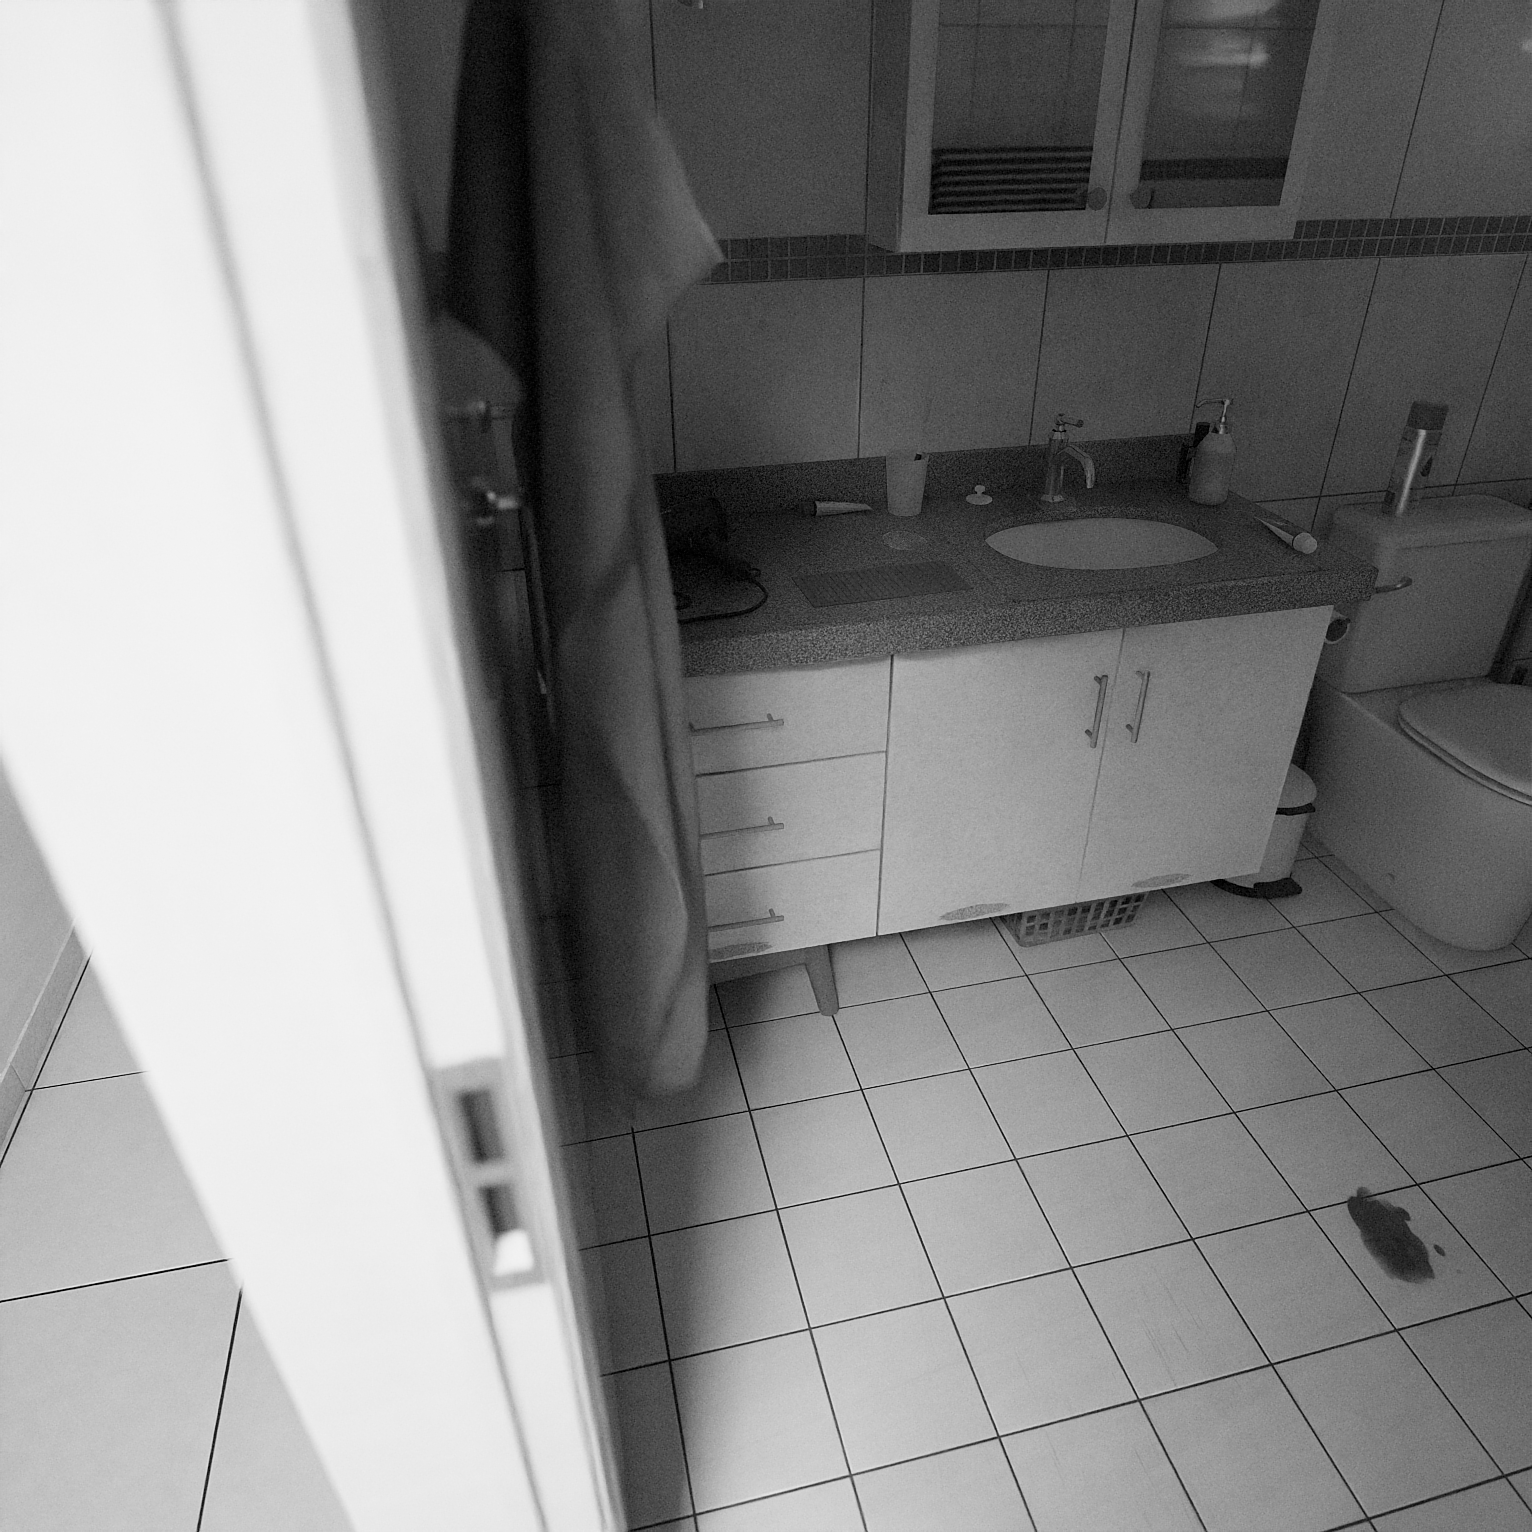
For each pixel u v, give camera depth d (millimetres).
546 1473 716
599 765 897
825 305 1795
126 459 349
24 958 1980
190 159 303
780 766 1683
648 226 723
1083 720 1769
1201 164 1660
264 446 351
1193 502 1962
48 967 2066
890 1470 1363
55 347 328
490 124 670
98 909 429
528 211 710
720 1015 2049
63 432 340
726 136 1635
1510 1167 1732
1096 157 1624
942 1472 1360
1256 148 1666
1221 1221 1659
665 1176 1744
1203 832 1963
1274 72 1614
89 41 285
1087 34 1531
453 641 428
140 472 352
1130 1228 1652
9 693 378
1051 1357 1483
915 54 1500
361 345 347
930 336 1861
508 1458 677
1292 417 2098
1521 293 2070
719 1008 2065
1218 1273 1586
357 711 411
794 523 1887
